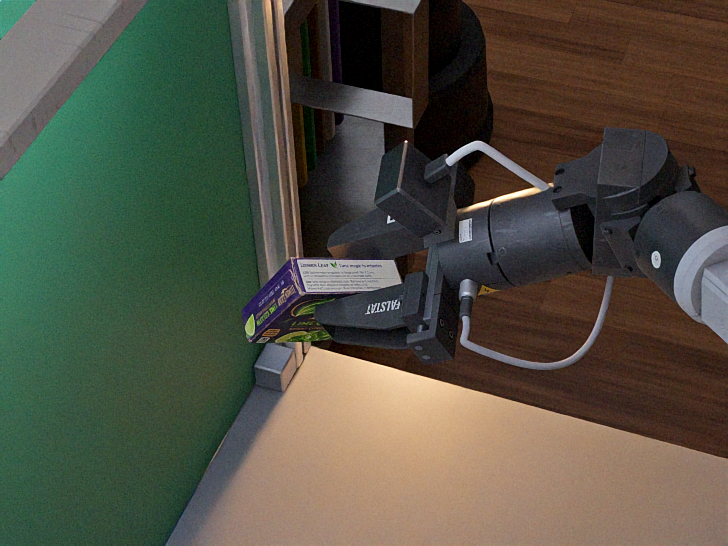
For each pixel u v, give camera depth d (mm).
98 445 1007
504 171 2722
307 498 1200
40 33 611
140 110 945
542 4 3085
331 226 2272
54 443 943
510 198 907
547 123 2814
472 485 1204
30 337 878
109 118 906
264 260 1212
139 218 982
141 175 969
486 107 2742
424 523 1180
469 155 2702
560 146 2766
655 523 1173
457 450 1230
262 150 1132
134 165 956
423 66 1647
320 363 1302
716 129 2787
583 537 1166
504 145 2773
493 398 1268
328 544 1169
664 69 2919
